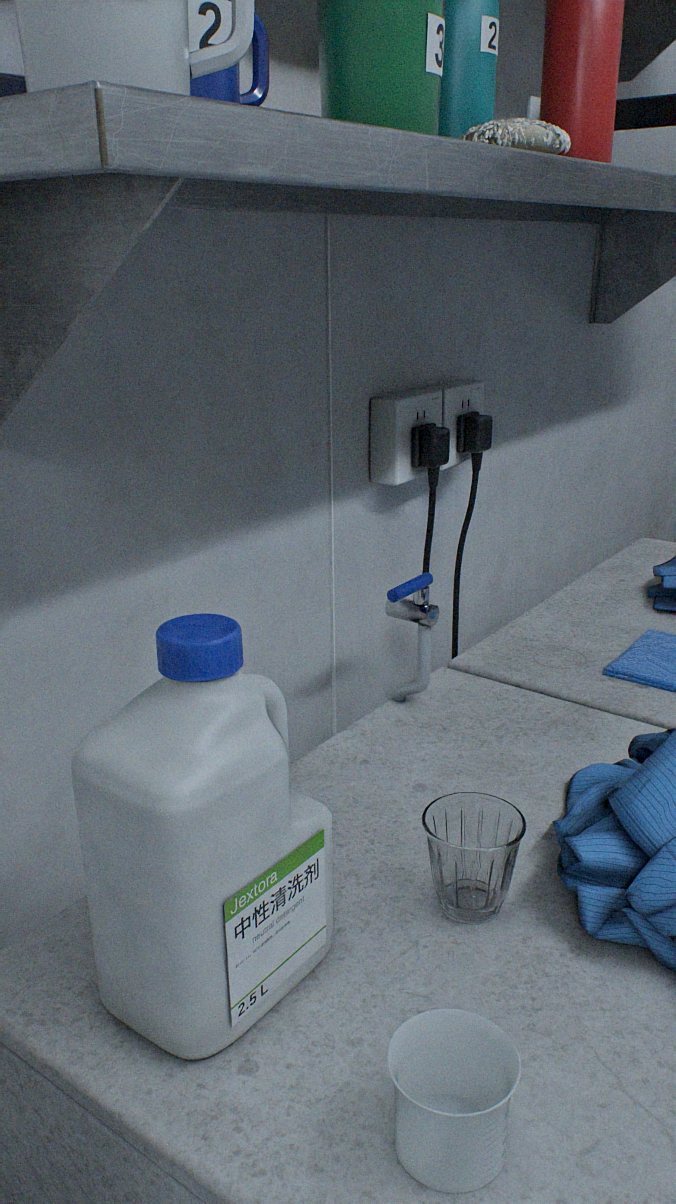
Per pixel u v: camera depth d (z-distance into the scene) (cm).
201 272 72.6
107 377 67.5
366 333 91.1
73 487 67.1
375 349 92.9
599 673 101.5
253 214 75.8
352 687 102.0
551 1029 55.3
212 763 48.7
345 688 100.9
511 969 59.9
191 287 72.1
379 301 91.8
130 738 50.1
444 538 111.6
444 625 116.0
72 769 51.3
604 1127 49.1
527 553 131.3
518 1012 56.6
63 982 59.3
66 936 63.3
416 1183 46.3
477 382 103.5
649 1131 48.9
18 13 41.2
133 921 51.3
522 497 126.4
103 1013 56.8
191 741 49.0
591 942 62.2
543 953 61.3
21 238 51.8
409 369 98.4
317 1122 49.6
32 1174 60.0
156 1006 52.5
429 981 59.0
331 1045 54.4
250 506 82.8
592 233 127.2
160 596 76.2
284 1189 46.1
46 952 61.9
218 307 74.8
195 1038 52.3
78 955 61.6
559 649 107.7
